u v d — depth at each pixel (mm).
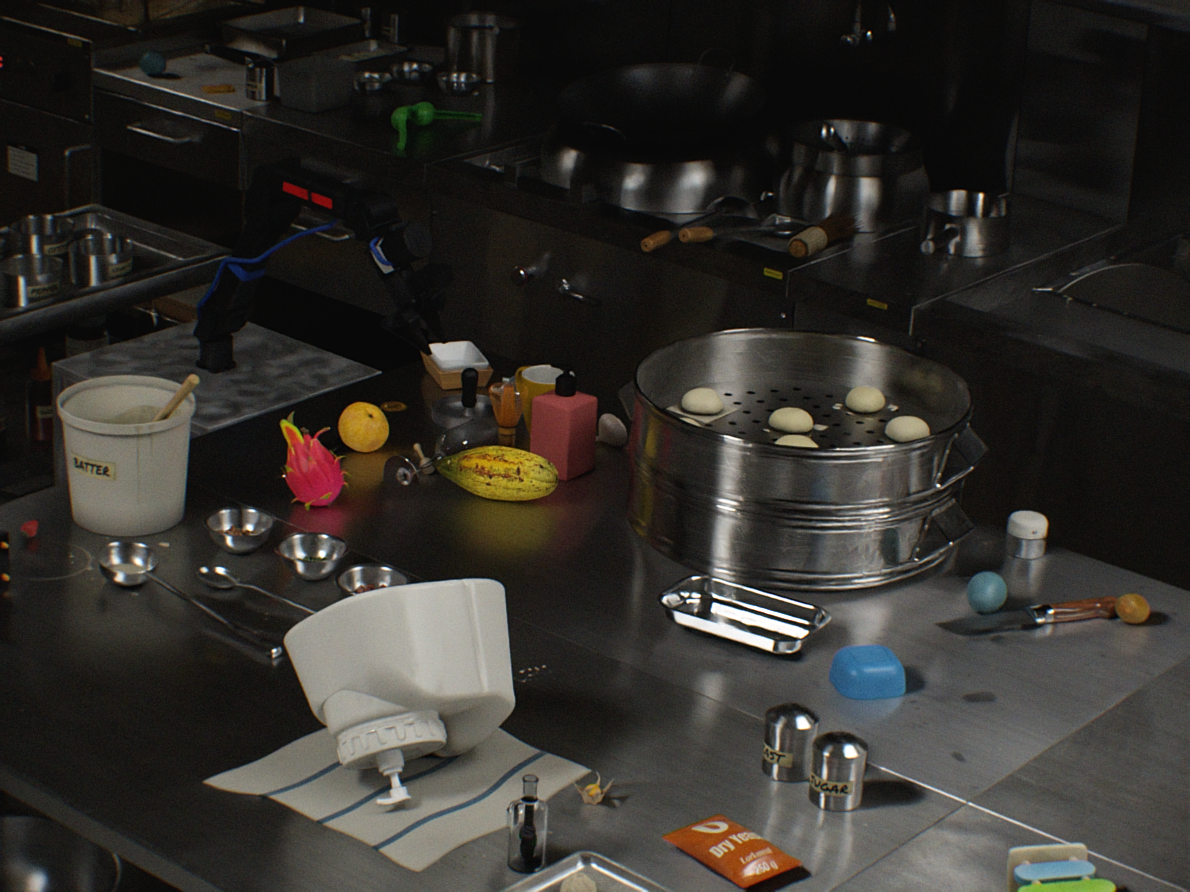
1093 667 3885
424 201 6158
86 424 4068
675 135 5956
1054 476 5246
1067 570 4198
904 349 4402
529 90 6741
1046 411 5221
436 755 3553
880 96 6290
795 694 3767
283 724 3612
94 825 3375
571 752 3581
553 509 4326
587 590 4051
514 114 6523
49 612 3887
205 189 7172
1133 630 4006
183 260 5389
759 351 4474
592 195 5877
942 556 4177
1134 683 3842
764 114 6239
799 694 3767
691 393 4336
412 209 6188
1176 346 5152
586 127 5982
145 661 3761
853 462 4000
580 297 5862
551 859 3322
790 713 3517
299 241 6459
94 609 3905
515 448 4555
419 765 3525
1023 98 6040
